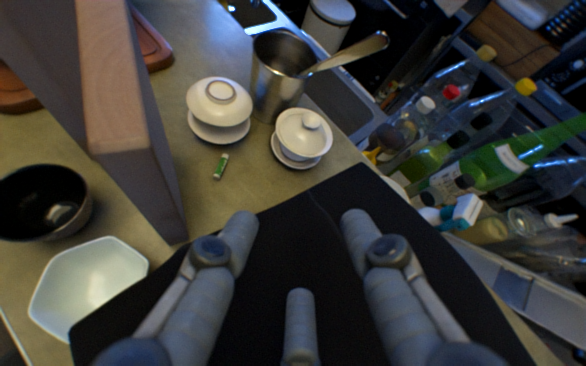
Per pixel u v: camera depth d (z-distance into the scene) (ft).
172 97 1.267
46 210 0.867
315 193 0.752
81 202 0.903
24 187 0.791
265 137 1.329
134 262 0.851
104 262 0.839
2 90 0.976
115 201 0.974
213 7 1.688
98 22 0.441
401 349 0.179
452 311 0.665
